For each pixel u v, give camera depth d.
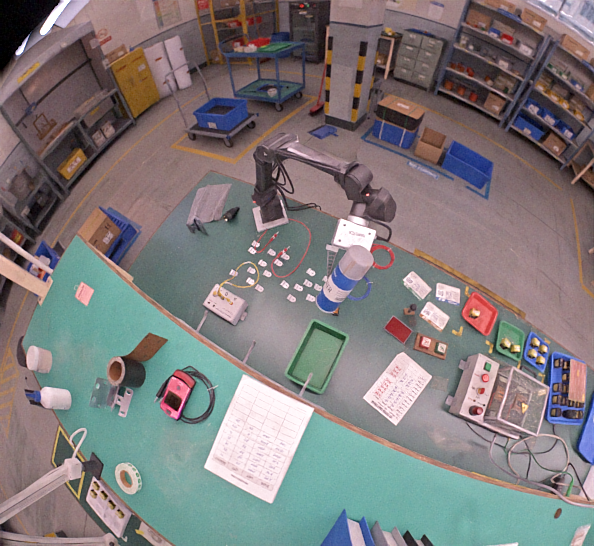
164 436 0.392
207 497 0.364
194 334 0.467
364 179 0.522
